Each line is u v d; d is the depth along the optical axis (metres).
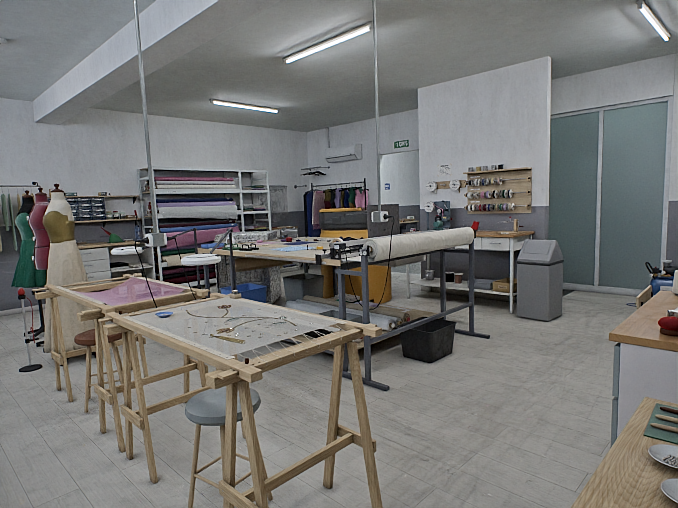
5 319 5.823
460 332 4.421
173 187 7.092
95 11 3.486
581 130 5.949
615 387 1.367
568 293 6.031
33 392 3.376
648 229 5.549
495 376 3.330
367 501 1.994
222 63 4.858
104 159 6.837
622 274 5.800
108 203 6.912
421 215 6.484
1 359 4.191
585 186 5.990
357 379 1.874
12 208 6.056
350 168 8.891
